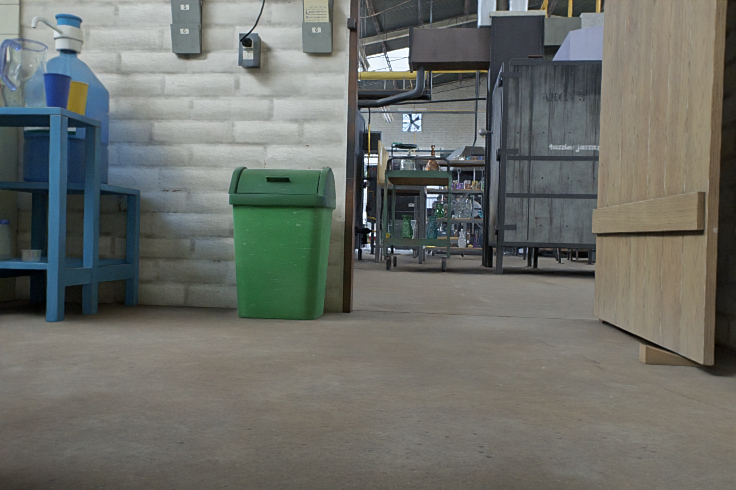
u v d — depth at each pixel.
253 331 1.815
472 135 22.683
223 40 2.369
